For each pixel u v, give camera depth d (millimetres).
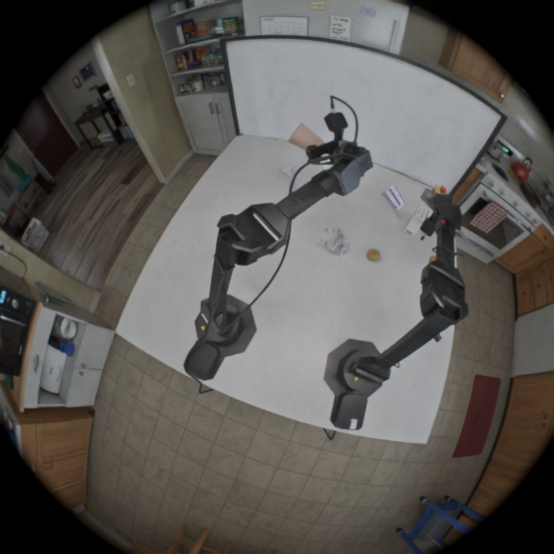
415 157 840
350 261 793
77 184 2219
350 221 854
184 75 1266
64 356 971
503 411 1093
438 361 653
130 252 1710
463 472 944
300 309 735
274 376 662
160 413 1258
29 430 445
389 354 437
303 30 515
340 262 792
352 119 804
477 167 893
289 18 456
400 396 621
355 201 892
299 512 984
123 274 1636
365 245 815
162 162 1758
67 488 563
